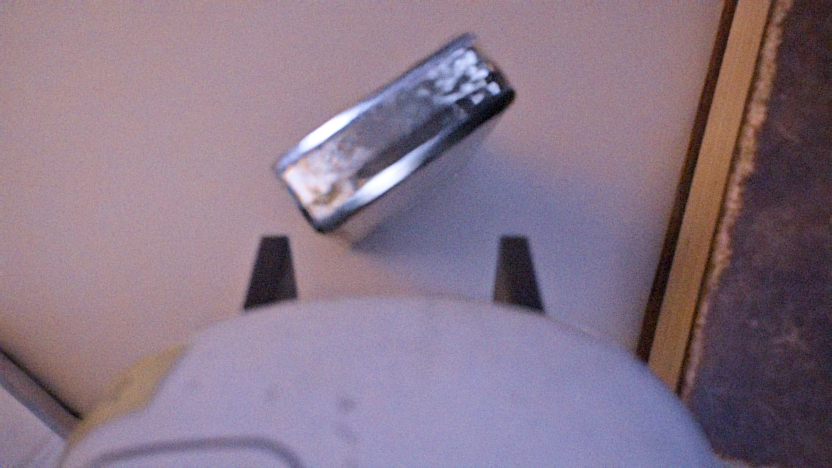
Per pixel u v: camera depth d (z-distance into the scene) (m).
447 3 0.174
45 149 0.167
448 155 0.112
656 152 0.174
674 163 0.174
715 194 0.158
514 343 0.062
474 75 0.104
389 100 0.103
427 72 0.104
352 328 0.061
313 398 0.054
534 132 0.173
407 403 0.054
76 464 0.060
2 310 0.163
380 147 0.103
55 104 0.167
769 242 0.142
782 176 0.144
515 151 0.172
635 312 0.171
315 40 0.172
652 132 0.174
